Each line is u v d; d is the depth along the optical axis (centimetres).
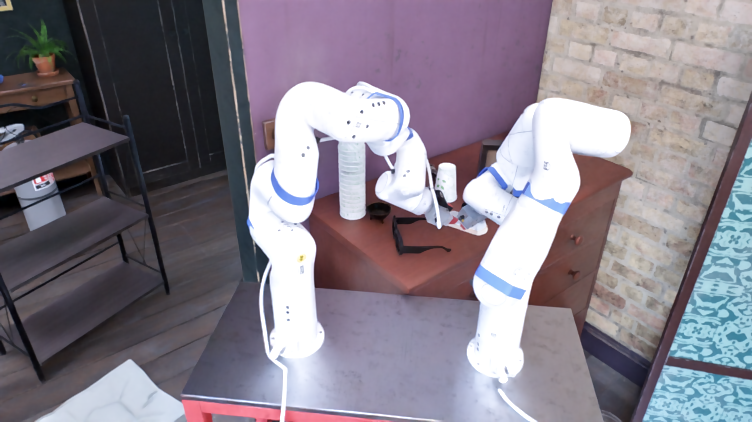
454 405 111.2
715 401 179.2
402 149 133.0
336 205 172.5
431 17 176.4
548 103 92.6
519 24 205.2
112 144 230.9
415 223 163.7
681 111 186.4
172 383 233.4
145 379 226.7
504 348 115.2
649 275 215.6
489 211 125.1
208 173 400.4
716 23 170.1
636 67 193.8
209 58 363.6
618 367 239.6
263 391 113.9
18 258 226.4
